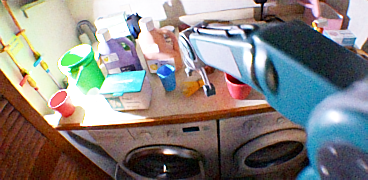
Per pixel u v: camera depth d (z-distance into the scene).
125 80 0.763
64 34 1.116
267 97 0.188
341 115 0.090
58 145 0.665
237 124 0.800
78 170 0.766
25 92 0.769
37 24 0.878
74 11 1.186
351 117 0.083
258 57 0.172
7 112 0.468
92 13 1.206
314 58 0.130
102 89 0.749
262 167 1.091
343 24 0.916
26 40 0.765
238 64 0.231
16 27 0.733
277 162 1.078
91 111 0.832
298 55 0.137
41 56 0.837
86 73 0.831
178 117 0.732
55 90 0.989
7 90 0.471
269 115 0.762
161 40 0.828
